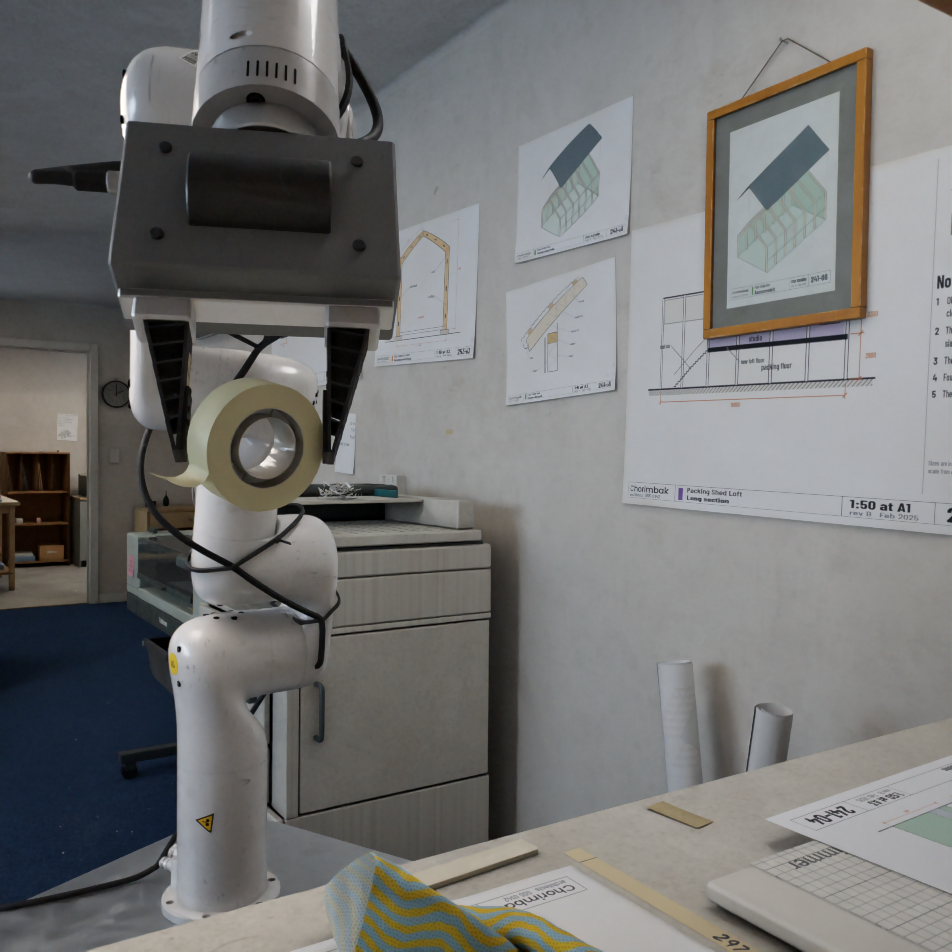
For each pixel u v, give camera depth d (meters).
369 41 2.582
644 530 1.954
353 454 3.140
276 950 0.608
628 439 1.989
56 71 2.817
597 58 2.073
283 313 0.427
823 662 1.587
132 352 0.816
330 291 0.422
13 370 9.888
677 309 1.868
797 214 1.611
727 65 1.759
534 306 2.274
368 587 2.085
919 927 0.608
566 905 0.672
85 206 4.355
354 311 0.423
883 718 1.494
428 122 2.706
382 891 0.548
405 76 2.804
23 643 5.831
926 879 0.676
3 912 0.970
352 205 0.433
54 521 9.997
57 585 8.359
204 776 0.948
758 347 1.697
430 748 2.189
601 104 2.062
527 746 2.311
